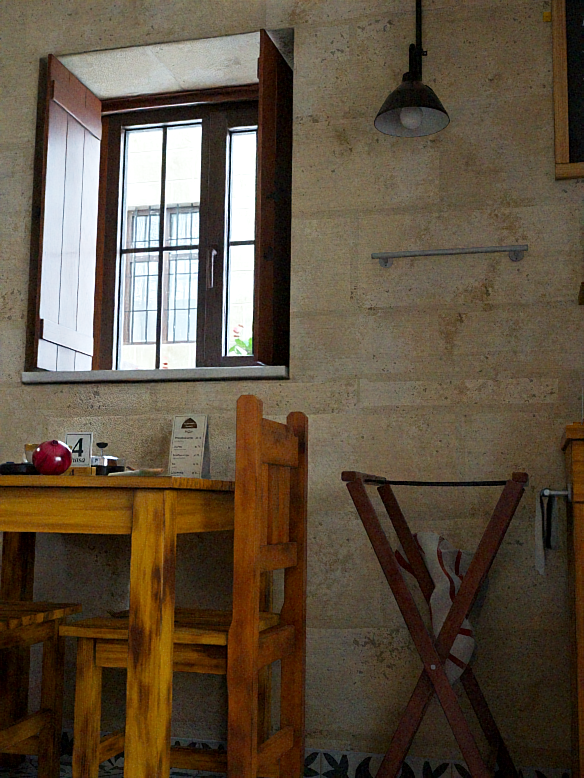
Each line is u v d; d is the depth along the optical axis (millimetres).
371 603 2405
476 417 2395
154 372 2611
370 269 2513
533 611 2302
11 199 2821
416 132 2442
